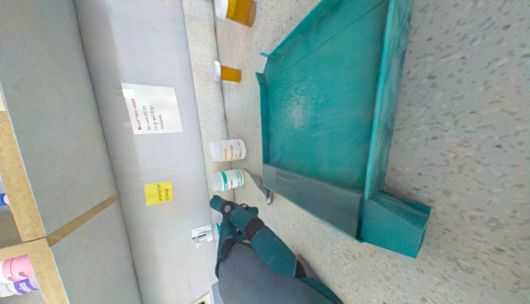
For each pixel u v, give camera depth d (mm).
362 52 93
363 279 131
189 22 412
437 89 79
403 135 94
